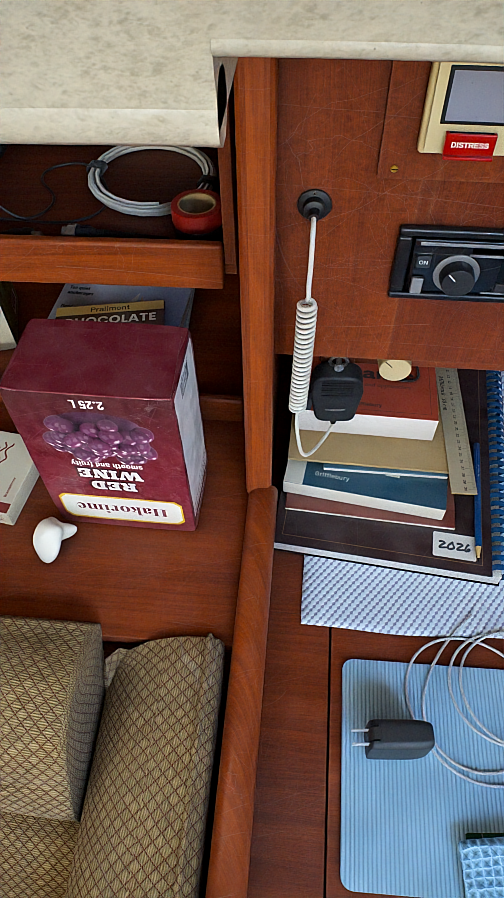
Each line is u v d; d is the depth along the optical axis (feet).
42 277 2.174
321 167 1.585
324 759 2.082
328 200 1.648
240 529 2.457
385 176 1.575
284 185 1.634
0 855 2.237
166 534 2.450
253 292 1.789
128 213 2.280
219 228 2.132
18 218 2.286
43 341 1.995
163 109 0.865
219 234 2.145
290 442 2.611
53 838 2.221
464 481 2.470
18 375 1.910
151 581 2.334
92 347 1.974
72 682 1.952
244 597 2.208
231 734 1.939
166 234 2.222
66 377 1.901
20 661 1.998
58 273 2.154
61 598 2.301
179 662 2.116
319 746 2.107
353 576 2.464
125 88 0.840
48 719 1.907
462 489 2.448
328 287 1.884
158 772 1.924
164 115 0.869
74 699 1.946
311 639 2.326
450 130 1.429
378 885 1.856
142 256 2.069
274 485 2.732
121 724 2.059
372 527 2.513
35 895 2.242
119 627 2.232
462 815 1.960
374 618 2.361
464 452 2.553
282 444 2.862
